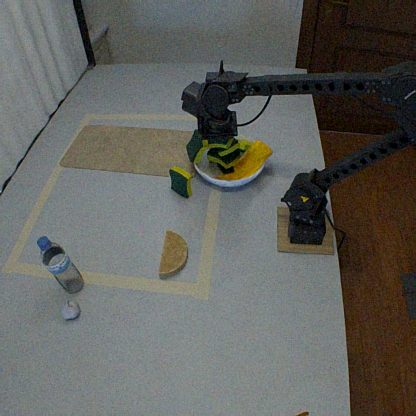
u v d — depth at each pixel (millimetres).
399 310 1706
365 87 582
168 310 836
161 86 1513
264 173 1138
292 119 1334
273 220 1012
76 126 1336
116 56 2292
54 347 767
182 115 1358
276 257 931
